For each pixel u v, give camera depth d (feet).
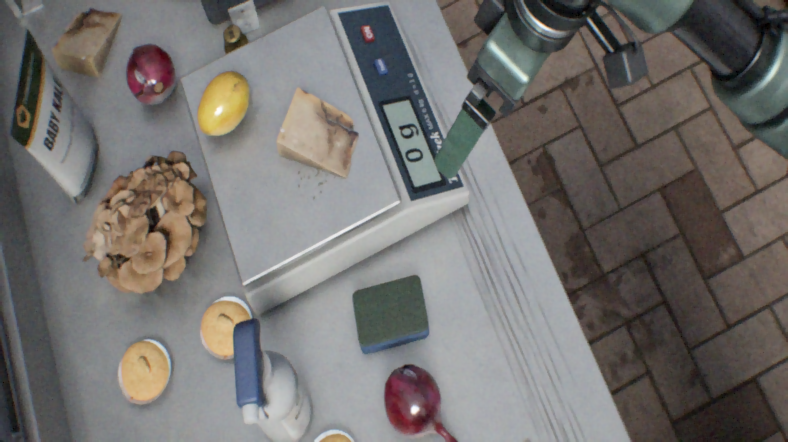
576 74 7.428
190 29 4.309
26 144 3.570
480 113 2.356
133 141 4.125
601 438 3.482
